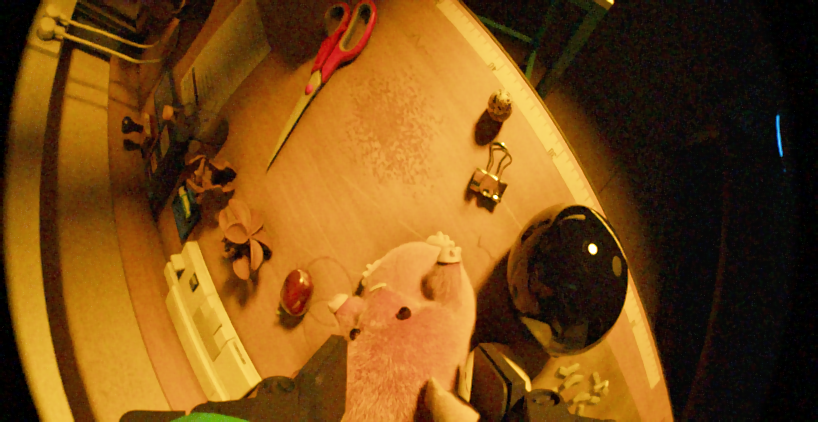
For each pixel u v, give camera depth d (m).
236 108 0.307
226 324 0.289
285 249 0.283
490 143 0.242
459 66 0.249
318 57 0.269
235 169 0.300
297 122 0.284
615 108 0.937
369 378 0.098
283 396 0.055
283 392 0.060
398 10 0.263
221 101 0.314
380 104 0.263
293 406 0.052
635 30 0.895
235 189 0.302
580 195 0.221
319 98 0.279
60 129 0.182
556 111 1.004
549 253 0.154
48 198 0.145
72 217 0.189
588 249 0.139
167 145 0.297
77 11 0.194
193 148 0.327
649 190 0.891
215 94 0.318
